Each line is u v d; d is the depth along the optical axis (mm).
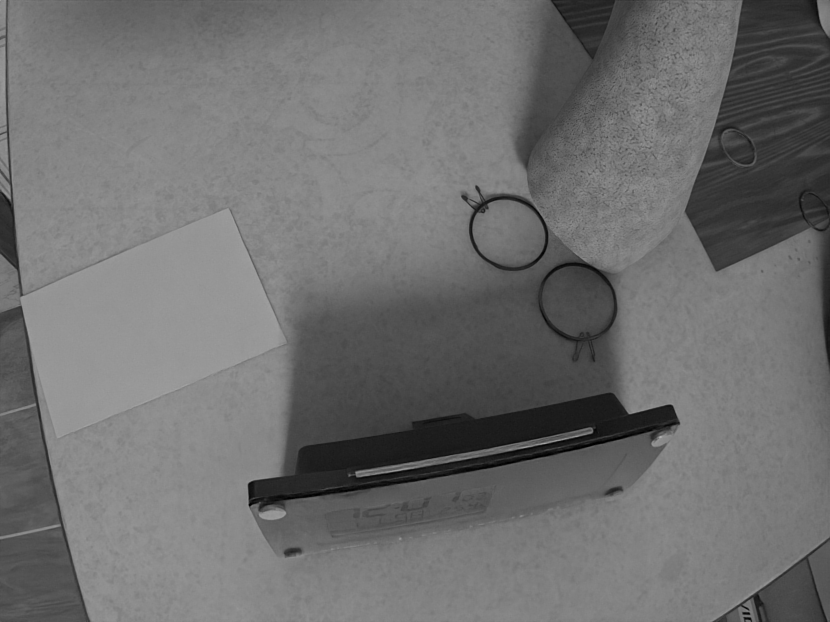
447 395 323
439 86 400
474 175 373
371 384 328
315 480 234
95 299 352
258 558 295
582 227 314
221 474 313
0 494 1031
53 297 354
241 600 287
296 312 345
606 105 271
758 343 322
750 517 283
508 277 347
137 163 387
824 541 273
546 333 333
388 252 356
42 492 1032
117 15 442
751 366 317
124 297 352
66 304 352
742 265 342
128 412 327
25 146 399
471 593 283
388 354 333
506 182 370
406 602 284
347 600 285
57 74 422
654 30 234
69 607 950
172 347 339
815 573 619
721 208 356
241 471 313
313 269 354
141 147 392
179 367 335
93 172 387
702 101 245
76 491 311
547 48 411
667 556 281
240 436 320
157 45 426
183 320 345
